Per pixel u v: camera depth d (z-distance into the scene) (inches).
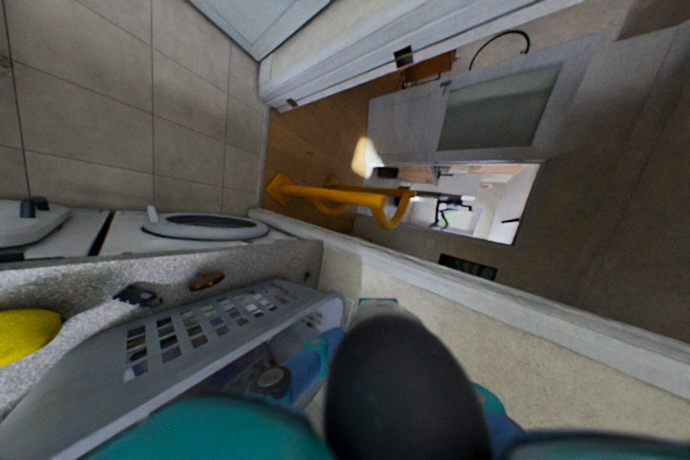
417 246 80.73
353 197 36.28
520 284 59.30
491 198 170.37
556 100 49.71
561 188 53.18
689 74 39.00
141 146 30.55
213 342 10.83
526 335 14.77
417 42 23.25
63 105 24.06
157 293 13.35
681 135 37.09
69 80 23.98
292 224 35.86
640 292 36.16
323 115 63.42
